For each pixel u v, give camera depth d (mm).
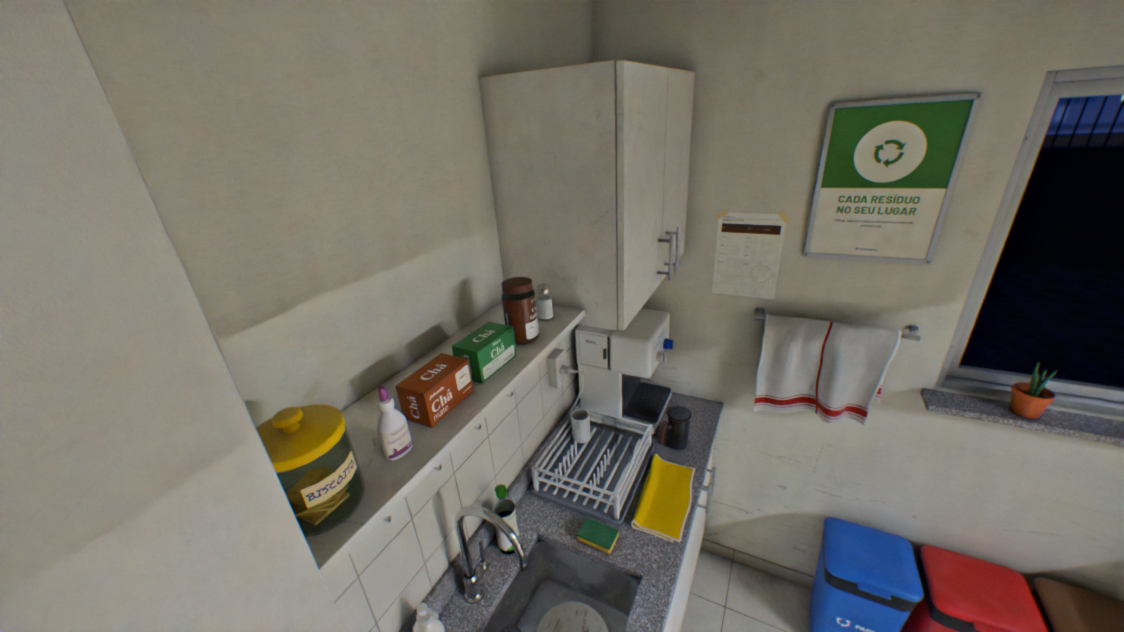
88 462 240
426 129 874
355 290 779
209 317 583
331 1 669
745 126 1370
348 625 866
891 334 1353
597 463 1536
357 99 731
